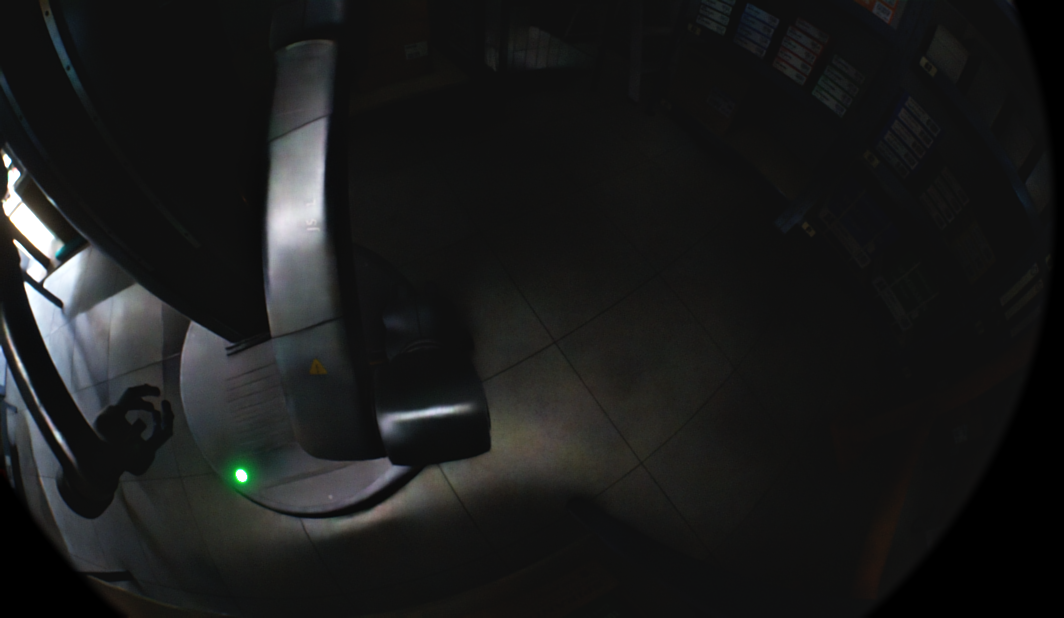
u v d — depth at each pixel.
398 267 0.886
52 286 0.540
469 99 1.475
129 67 0.129
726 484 0.461
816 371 0.617
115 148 0.151
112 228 0.185
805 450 0.454
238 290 0.367
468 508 0.484
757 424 0.555
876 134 0.541
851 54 0.684
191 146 0.227
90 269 0.693
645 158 1.243
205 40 0.784
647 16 1.646
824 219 0.817
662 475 0.514
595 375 0.700
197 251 0.285
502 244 0.949
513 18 1.722
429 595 0.315
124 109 0.142
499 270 0.892
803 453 0.450
